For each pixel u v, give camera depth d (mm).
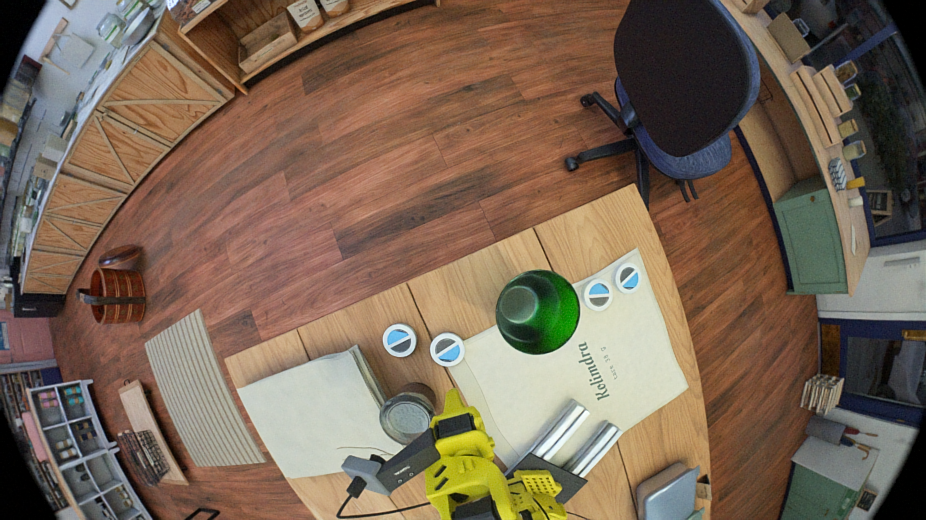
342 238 1239
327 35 1292
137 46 536
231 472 1104
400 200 1254
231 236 1243
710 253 1228
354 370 390
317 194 1259
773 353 1162
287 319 1204
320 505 401
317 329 437
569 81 1314
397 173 1265
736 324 1188
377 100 1304
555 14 1368
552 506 324
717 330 1188
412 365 432
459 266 447
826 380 958
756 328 1183
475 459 205
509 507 156
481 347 434
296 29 1262
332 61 1335
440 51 1332
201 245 1239
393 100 1303
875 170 925
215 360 1172
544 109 1296
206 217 1254
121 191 1153
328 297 1215
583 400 424
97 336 1166
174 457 1090
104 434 939
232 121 1310
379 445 379
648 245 449
